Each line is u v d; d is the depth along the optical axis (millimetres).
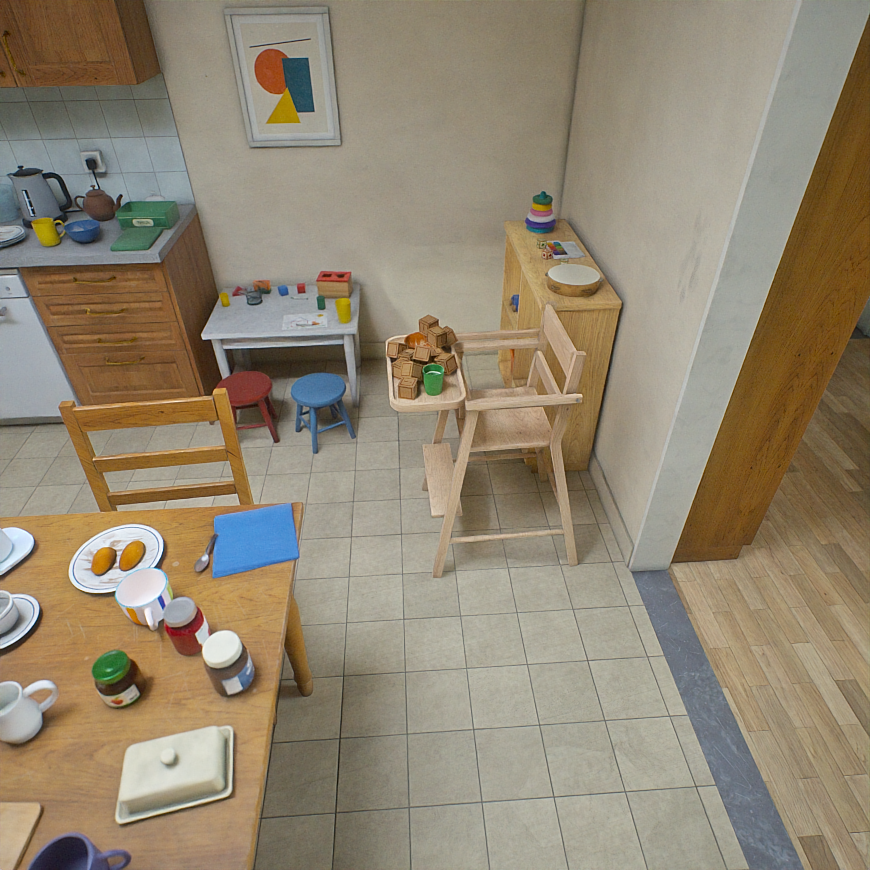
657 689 1934
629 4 2063
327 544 2424
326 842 1610
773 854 1578
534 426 2091
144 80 2393
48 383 2824
